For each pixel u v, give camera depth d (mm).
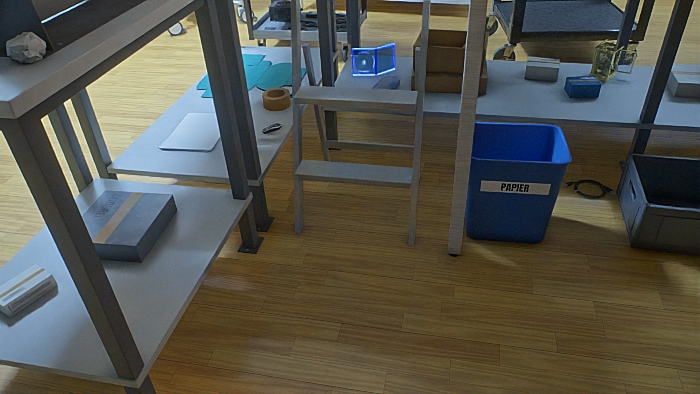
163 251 1440
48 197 840
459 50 2076
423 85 1545
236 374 1349
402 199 1924
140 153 1871
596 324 1431
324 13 1909
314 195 1967
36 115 790
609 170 2021
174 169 1776
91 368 1140
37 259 1434
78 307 1285
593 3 3059
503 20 2875
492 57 2816
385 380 1317
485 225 1681
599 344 1378
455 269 1623
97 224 1450
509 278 1583
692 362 1323
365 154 2187
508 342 1395
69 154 1657
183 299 1293
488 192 1598
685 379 1286
